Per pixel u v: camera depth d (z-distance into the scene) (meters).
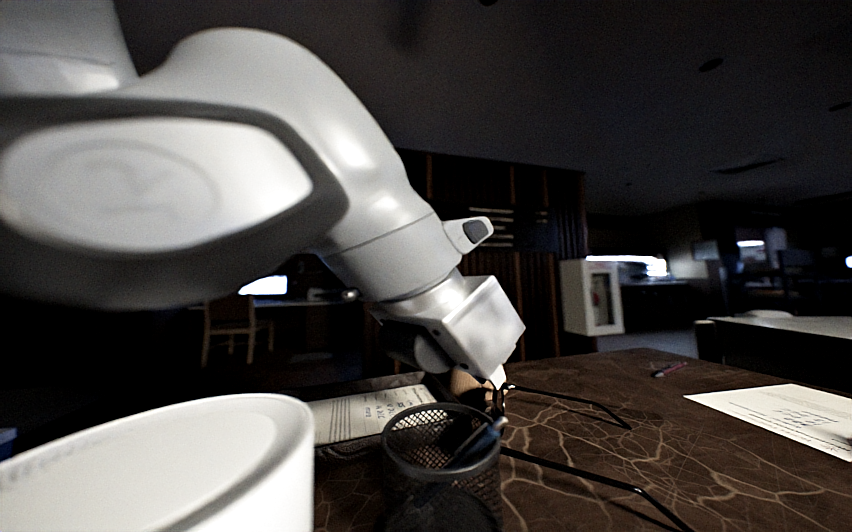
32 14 0.123
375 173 0.133
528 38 1.376
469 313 0.163
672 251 4.837
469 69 1.572
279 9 1.209
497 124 2.133
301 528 0.102
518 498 0.209
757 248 5.437
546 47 1.431
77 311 2.135
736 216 4.373
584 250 1.910
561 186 1.911
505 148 2.525
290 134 0.100
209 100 0.097
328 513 0.198
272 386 1.946
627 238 5.227
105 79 0.146
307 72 0.117
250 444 0.110
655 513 0.193
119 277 0.073
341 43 1.387
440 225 0.166
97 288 0.073
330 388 0.392
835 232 4.550
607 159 2.795
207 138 0.082
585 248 1.902
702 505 0.199
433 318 0.157
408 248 0.144
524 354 1.672
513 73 1.608
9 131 0.060
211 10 1.209
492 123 2.118
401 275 0.147
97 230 0.068
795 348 0.566
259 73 0.107
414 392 0.399
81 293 0.073
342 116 0.123
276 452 0.105
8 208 0.061
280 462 0.096
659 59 1.522
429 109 1.932
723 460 0.248
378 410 0.345
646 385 0.422
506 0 1.187
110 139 0.069
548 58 1.503
